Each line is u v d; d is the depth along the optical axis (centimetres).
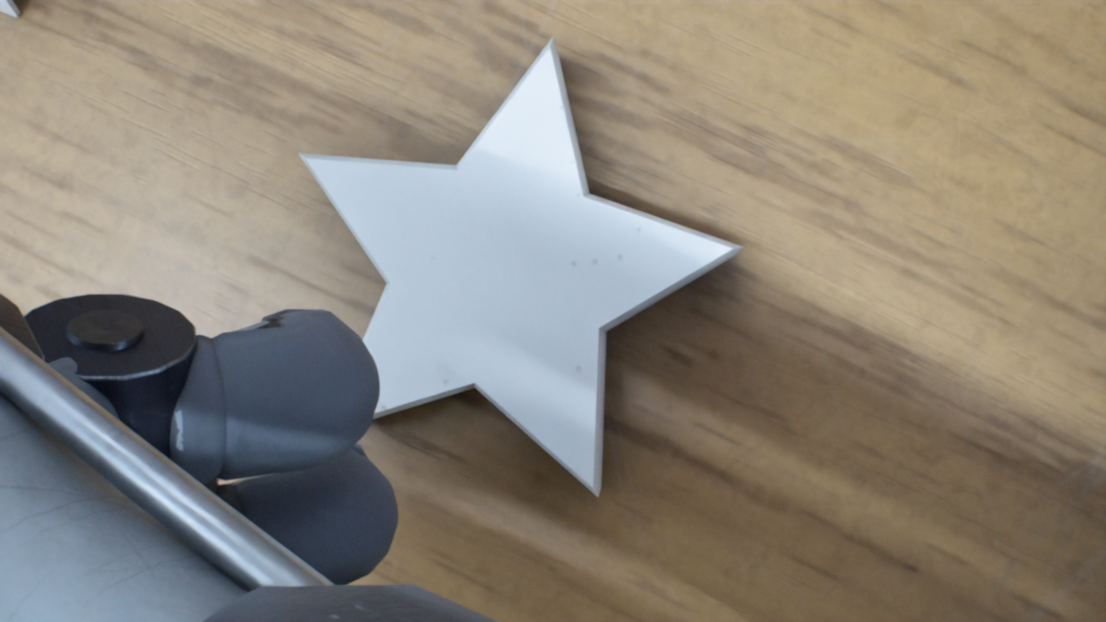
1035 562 14.6
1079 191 14.7
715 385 14.9
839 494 14.8
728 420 14.9
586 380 13.8
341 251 15.2
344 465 11.1
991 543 14.7
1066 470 14.6
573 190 13.9
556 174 13.9
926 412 14.7
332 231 15.3
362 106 15.3
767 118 14.9
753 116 15.0
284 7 15.4
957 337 14.7
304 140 15.3
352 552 11.0
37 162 15.5
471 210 13.9
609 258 13.8
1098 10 14.7
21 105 15.6
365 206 14.0
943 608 14.7
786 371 14.9
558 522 15.0
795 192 14.9
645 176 15.0
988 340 14.7
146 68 15.5
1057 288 14.7
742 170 14.9
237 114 15.4
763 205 14.9
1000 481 14.7
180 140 15.4
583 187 13.9
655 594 14.9
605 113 15.1
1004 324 14.7
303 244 15.3
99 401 8.4
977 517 14.7
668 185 15.0
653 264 13.8
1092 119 14.7
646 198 15.0
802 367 14.9
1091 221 14.7
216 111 15.4
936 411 14.7
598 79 15.1
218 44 15.4
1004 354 14.7
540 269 13.9
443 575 15.1
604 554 15.0
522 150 13.9
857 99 14.9
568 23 15.1
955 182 14.8
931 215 14.8
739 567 14.9
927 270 14.8
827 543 14.8
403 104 15.2
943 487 14.7
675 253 13.8
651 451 15.0
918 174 14.8
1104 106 14.7
